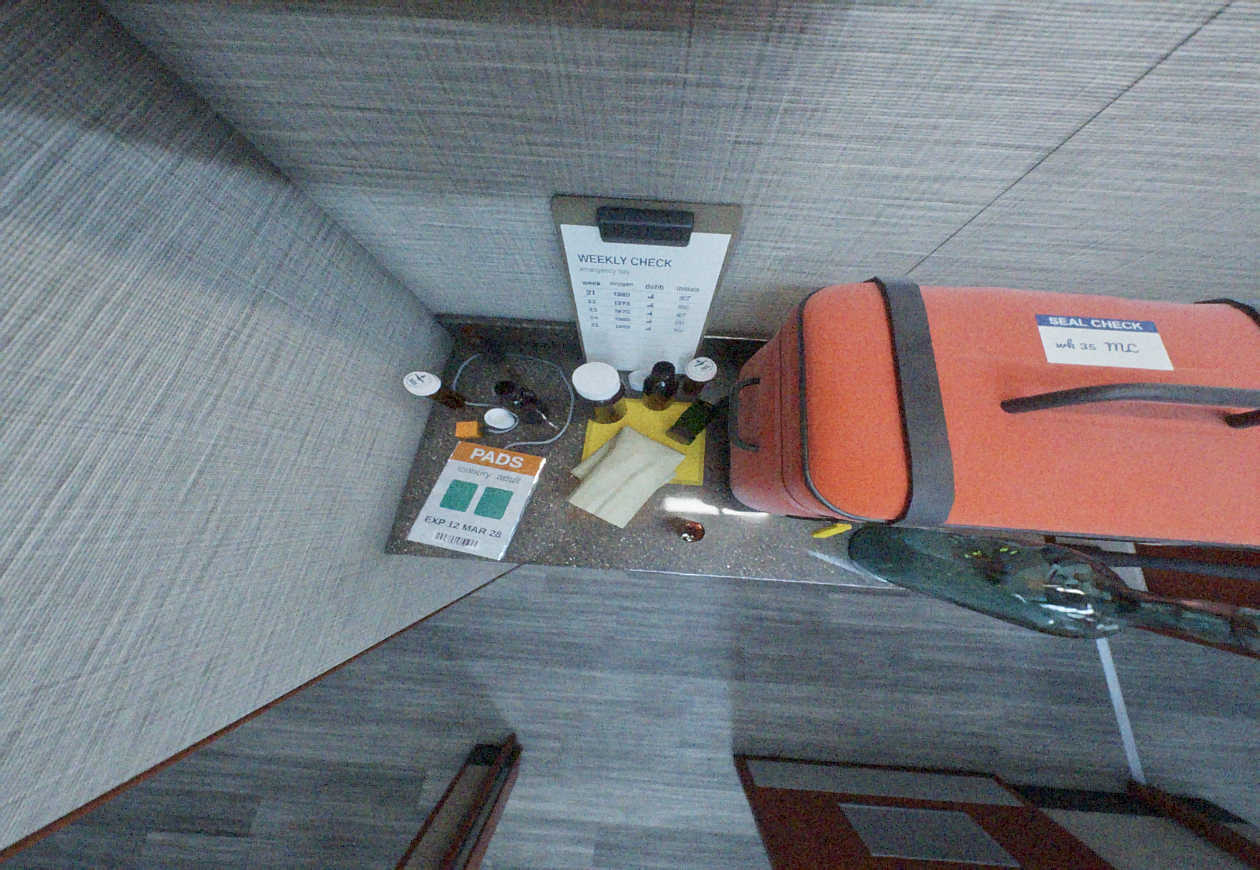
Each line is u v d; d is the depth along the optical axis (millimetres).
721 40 156
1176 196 213
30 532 156
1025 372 204
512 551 378
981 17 144
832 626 1223
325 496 302
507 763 1034
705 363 366
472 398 435
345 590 335
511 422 415
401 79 180
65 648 170
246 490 240
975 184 215
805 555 380
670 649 1195
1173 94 164
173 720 215
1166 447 191
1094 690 1171
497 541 370
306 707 1130
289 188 245
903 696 1159
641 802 1064
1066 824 956
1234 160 191
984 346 210
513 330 426
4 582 151
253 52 173
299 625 292
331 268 283
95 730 183
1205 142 183
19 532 153
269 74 182
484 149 214
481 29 158
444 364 451
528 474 393
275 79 184
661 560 377
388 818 1045
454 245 300
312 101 193
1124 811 1013
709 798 1069
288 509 271
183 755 221
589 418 410
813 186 223
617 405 351
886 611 1240
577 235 267
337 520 317
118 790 194
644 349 396
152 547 197
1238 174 198
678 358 408
